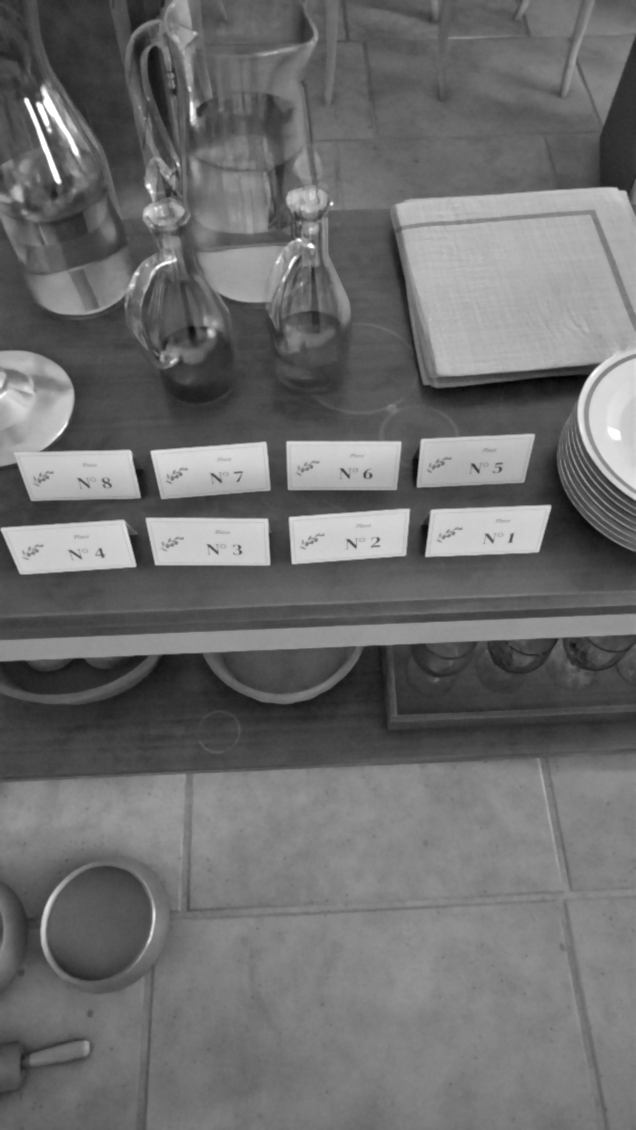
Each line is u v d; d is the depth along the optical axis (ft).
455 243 2.194
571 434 1.783
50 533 1.685
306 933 3.752
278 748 3.536
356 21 7.751
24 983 3.650
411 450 1.939
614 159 6.063
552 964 3.687
